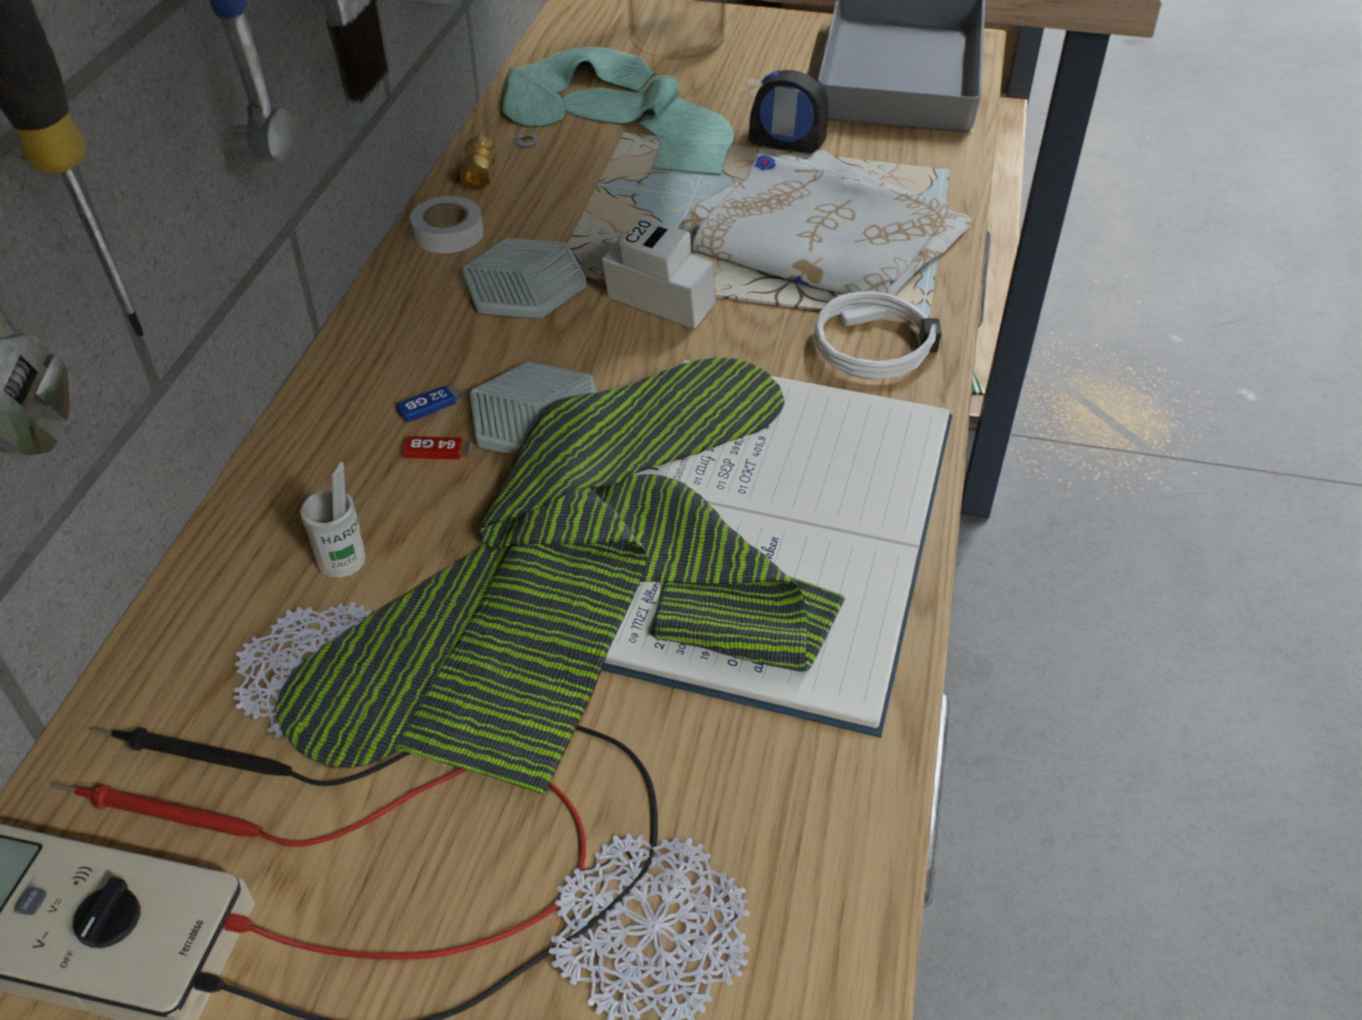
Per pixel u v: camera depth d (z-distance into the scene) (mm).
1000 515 2144
